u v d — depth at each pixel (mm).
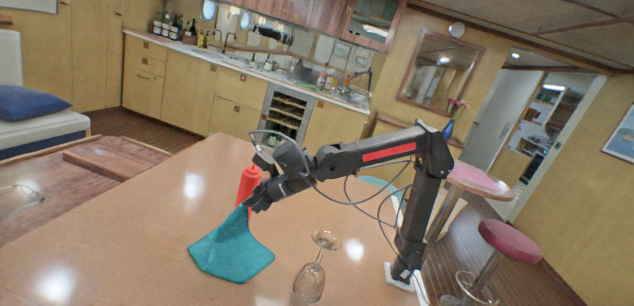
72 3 2330
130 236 646
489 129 4665
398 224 1079
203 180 952
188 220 752
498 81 4994
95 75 2752
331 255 797
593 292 2283
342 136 2845
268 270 677
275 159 587
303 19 2809
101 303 494
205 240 701
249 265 670
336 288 689
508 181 4425
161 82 3000
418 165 678
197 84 2938
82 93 2683
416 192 671
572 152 2949
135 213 717
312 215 957
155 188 834
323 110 2796
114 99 3069
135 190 799
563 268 2614
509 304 2118
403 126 2935
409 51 3023
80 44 2509
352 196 1182
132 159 1404
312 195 1086
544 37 2533
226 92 2911
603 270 2265
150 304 518
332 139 2872
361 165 608
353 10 2707
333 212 1017
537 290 2408
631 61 2364
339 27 2775
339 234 903
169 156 1631
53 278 509
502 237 1574
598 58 2625
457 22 2852
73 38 2433
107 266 561
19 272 499
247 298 590
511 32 2715
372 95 3231
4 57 1762
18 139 1556
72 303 480
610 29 1865
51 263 533
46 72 2314
